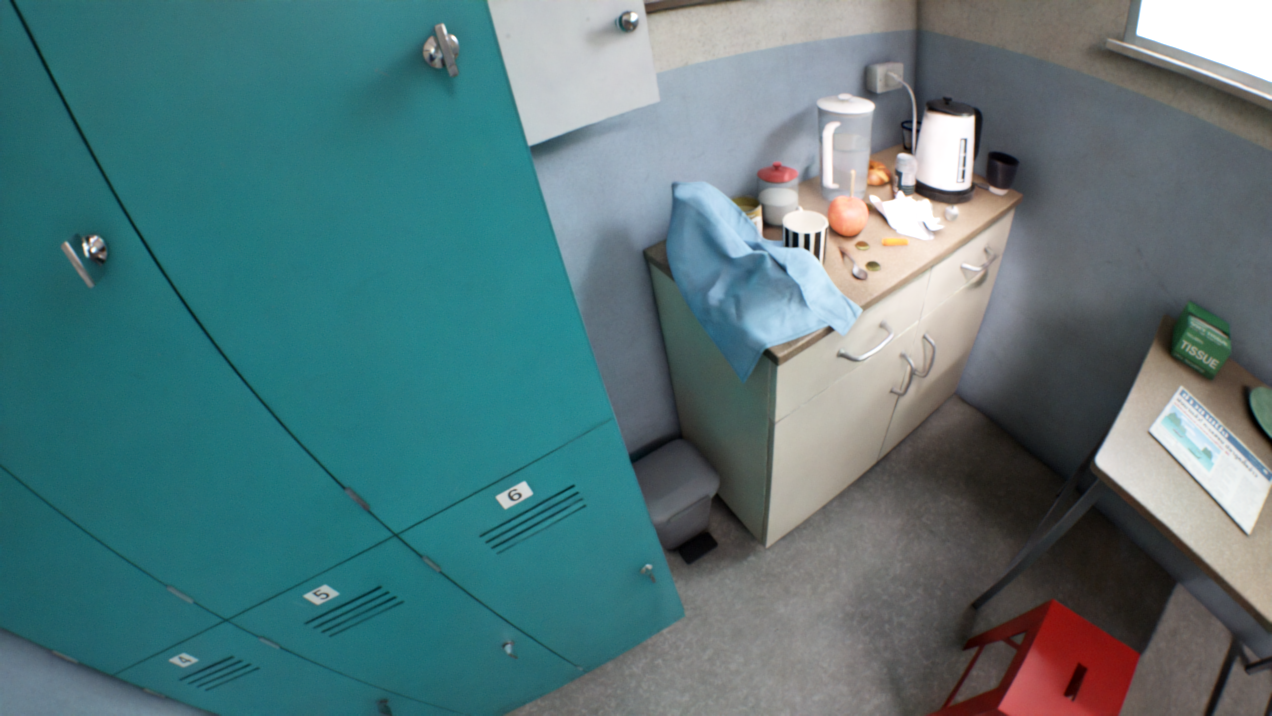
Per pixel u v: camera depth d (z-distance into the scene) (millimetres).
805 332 764
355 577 491
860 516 1358
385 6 239
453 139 318
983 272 1100
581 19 581
